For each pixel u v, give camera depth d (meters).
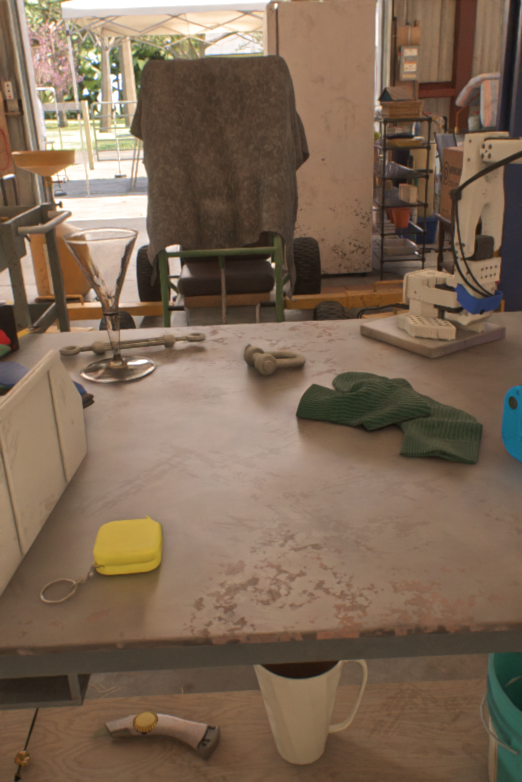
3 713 1.196
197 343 0.996
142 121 3.319
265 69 3.339
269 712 1.060
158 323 4.093
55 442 0.605
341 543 0.533
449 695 1.193
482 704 0.983
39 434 0.569
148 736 1.131
